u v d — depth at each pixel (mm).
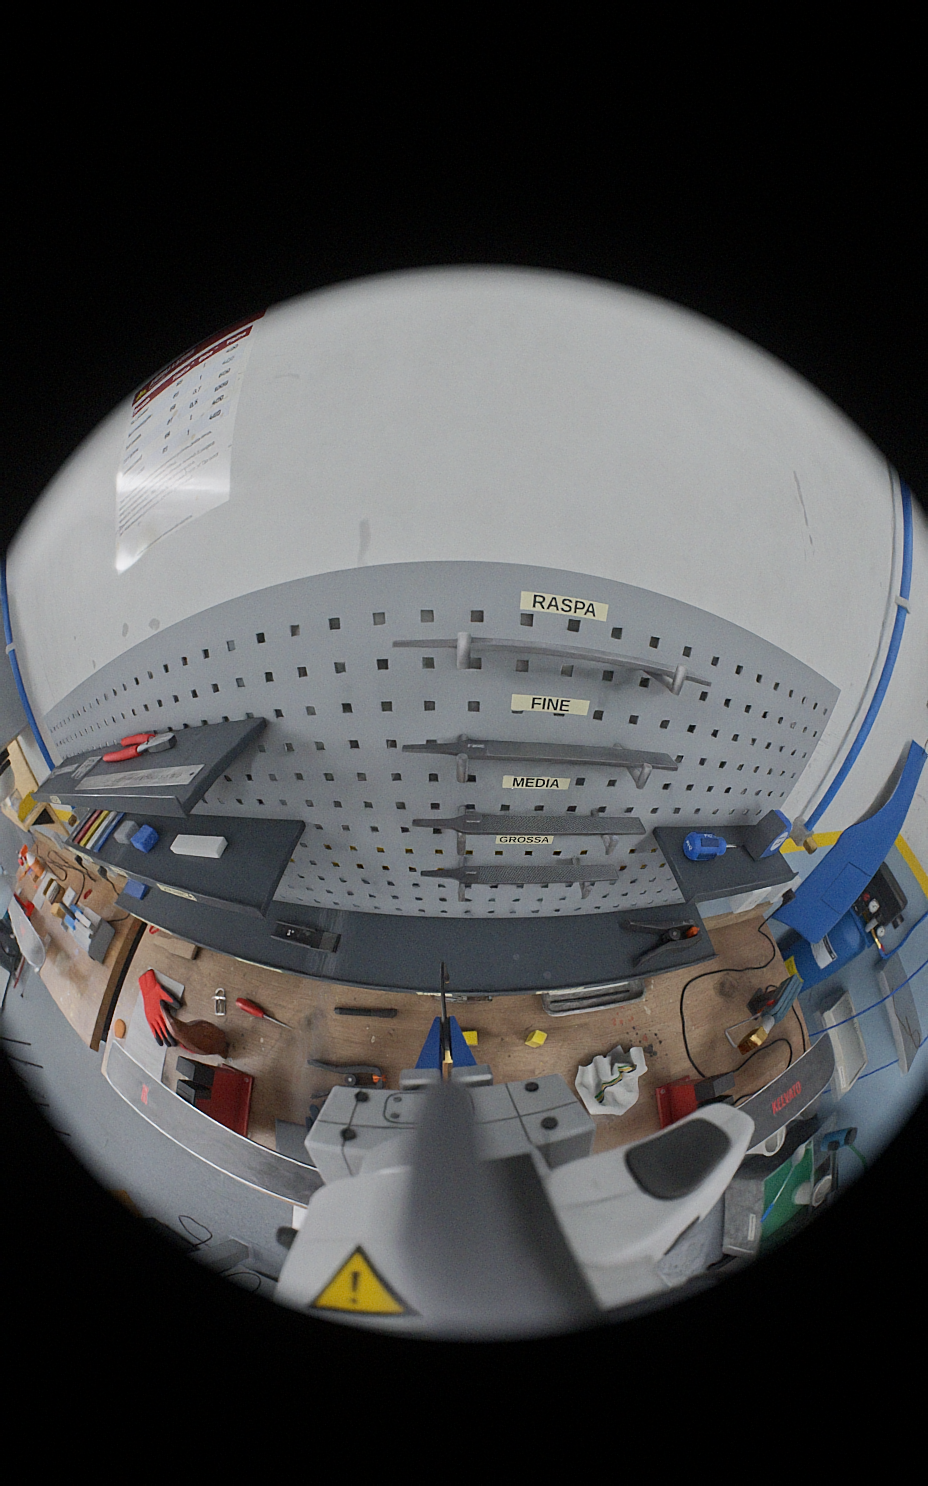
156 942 466
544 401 82
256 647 197
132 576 113
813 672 187
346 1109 71
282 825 324
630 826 300
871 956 445
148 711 213
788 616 167
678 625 191
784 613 167
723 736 259
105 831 260
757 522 113
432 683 234
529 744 248
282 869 282
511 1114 74
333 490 131
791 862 487
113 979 340
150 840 262
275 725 250
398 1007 519
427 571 175
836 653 171
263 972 523
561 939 456
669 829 345
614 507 144
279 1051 396
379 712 249
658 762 241
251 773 286
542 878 350
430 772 293
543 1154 55
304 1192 122
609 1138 296
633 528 153
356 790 306
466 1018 511
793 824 381
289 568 169
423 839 356
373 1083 389
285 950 402
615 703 244
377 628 201
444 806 322
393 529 161
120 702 194
